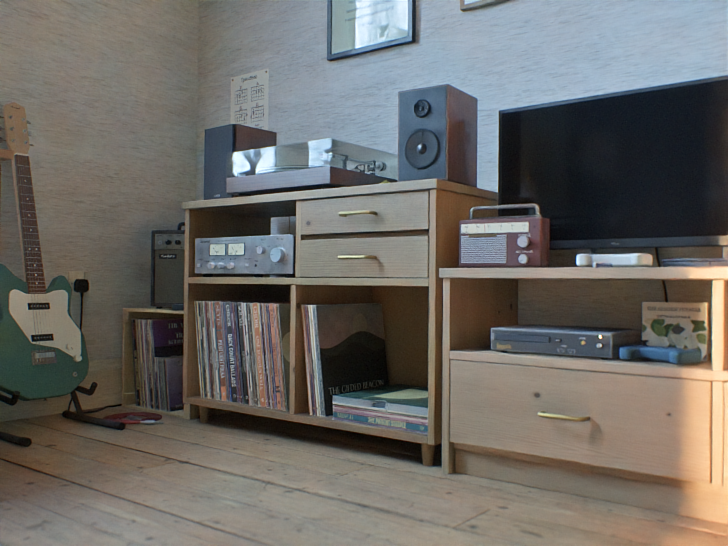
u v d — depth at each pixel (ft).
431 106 6.154
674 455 4.759
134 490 5.290
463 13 7.384
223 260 7.509
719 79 5.354
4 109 7.759
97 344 8.693
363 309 7.367
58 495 5.141
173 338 8.681
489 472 5.685
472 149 6.456
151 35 9.312
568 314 6.649
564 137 6.107
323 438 7.109
